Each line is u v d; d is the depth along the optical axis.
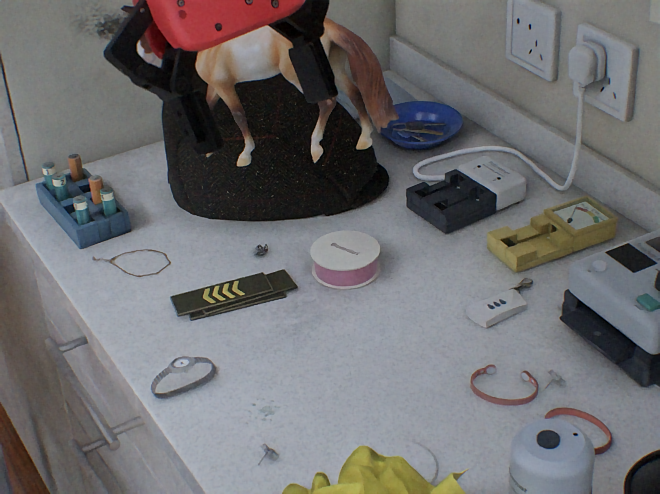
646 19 1.151
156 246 1.260
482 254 1.216
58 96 1.365
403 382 1.052
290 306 1.157
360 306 1.151
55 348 1.285
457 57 1.467
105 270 1.226
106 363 1.130
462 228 1.259
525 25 1.311
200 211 1.298
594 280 1.052
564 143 1.311
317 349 1.098
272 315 1.146
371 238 1.205
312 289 1.179
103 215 1.269
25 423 2.020
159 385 1.066
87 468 1.343
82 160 1.421
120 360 1.099
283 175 1.247
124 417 1.264
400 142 1.399
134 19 0.708
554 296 1.149
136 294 1.187
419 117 1.463
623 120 1.216
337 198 1.282
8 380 2.032
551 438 0.851
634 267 1.061
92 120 1.403
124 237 1.278
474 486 0.941
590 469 0.848
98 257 1.248
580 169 1.301
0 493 1.890
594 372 1.051
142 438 1.218
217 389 1.057
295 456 0.980
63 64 1.350
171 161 1.275
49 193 1.315
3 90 1.329
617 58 1.194
